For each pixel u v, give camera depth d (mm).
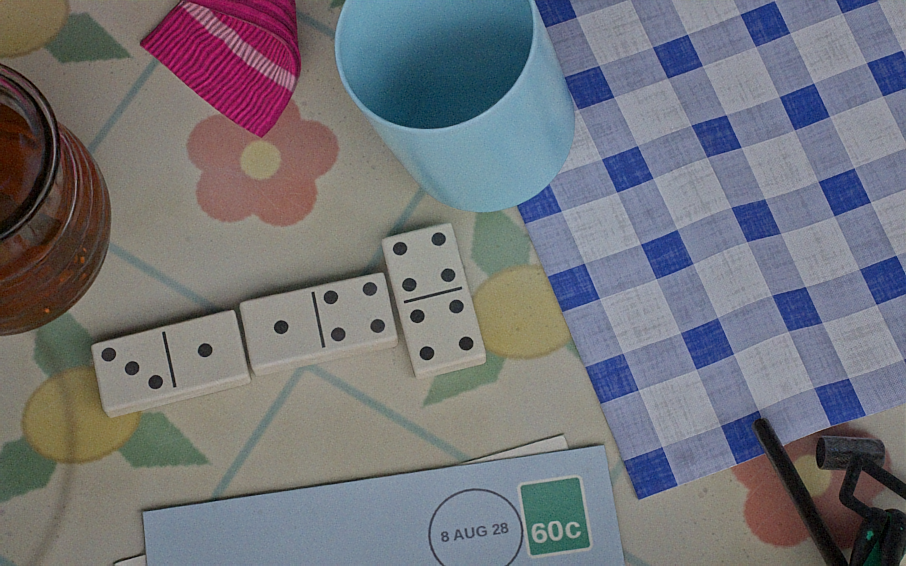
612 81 777
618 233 755
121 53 793
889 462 724
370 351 743
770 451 711
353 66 698
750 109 770
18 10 801
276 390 743
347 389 742
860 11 782
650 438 728
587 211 759
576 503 719
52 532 730
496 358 743
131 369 737
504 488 722
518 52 761
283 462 733
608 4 789
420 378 739
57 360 752
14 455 740
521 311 749
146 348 739
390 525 720
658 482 722
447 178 709
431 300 740
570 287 749
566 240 755
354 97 673
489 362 743
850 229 752
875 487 721
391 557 716
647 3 788
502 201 736
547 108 698
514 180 721
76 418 744
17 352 753
